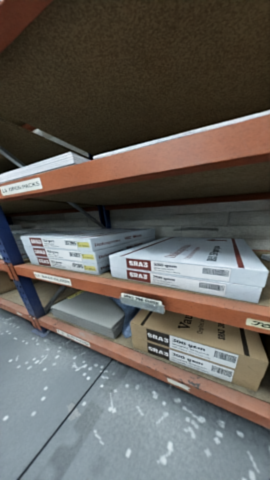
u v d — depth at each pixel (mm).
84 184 293
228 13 270
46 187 339
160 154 217
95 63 349
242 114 537
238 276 277
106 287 382
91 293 782
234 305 272
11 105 466
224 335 398
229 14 271
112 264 409
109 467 318
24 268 535
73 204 784
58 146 726
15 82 390
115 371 520
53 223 1342
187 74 382
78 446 349
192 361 414
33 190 361
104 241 455
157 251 432
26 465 324
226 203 736
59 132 613
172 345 421
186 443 349
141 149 226
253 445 343
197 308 290
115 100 458
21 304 795
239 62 356
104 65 354
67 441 358
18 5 235
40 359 574
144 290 340
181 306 304
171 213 867
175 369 428
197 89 427
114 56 335
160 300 322
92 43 310
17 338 683
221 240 606
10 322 795
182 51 329
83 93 430
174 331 417
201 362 402
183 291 330
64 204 829
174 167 216
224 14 271
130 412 408
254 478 300
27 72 365
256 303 277
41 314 685
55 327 615
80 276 438
